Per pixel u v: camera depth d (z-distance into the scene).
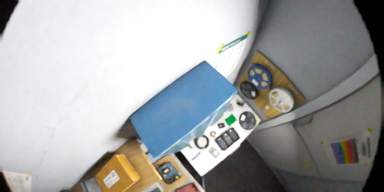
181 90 0.318
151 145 0.274
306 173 0.533
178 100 0.308
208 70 0.331
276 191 1.091
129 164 0.380
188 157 0.874
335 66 0.137
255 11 0.268
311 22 0.148
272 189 1.129
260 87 0.623
